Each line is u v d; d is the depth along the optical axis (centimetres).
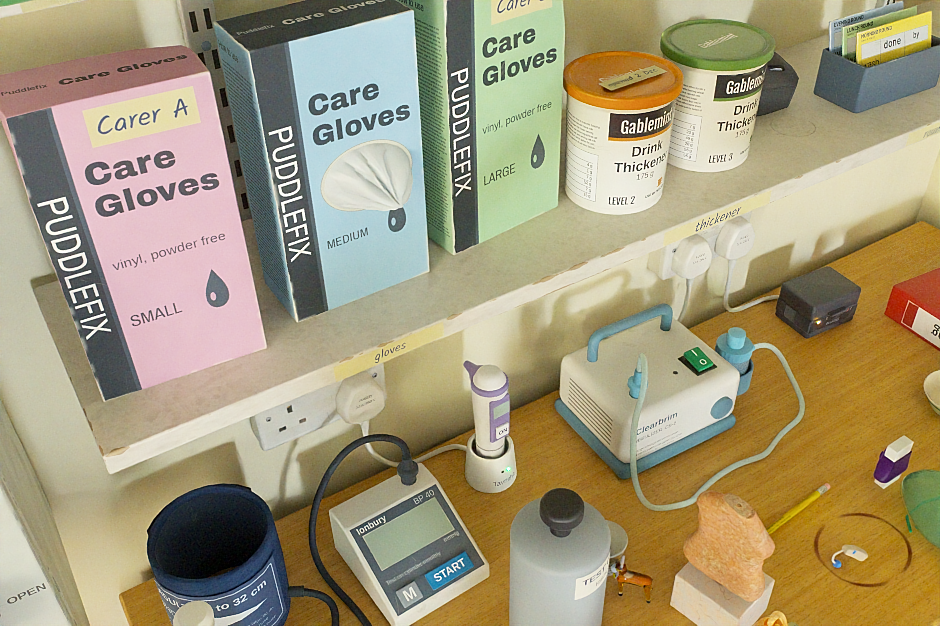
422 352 104.8
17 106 51.6
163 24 70.3
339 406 96.2
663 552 98.5
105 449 60.1
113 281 58.9
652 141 76.7
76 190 54.5
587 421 108.4
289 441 100.9
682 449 108.2
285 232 65.0
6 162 69.5
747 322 128.6
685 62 80.2
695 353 107.4
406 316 70.3
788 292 125.3
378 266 71.4
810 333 124.7
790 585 94.9
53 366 80.6
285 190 63.2
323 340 68.3
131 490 92.6
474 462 103.7
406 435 110.9
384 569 92.3
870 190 138.7
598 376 106.2
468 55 67.0
